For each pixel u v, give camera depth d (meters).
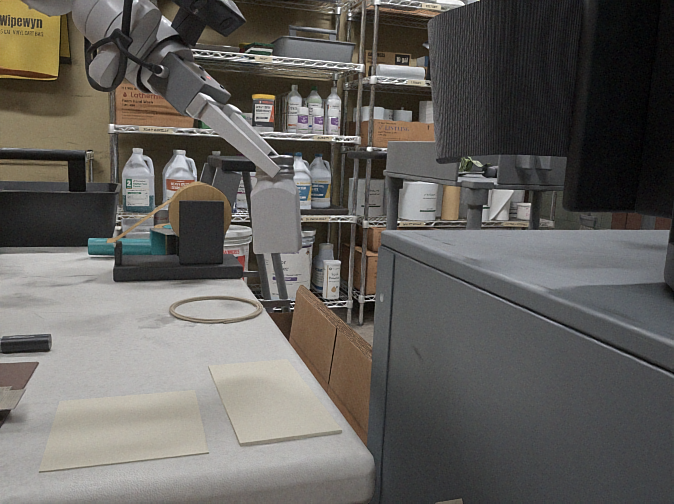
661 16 0.365
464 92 0.404
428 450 0.468
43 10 0.628
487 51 0.385
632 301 0.318
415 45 3.536
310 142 3.445
